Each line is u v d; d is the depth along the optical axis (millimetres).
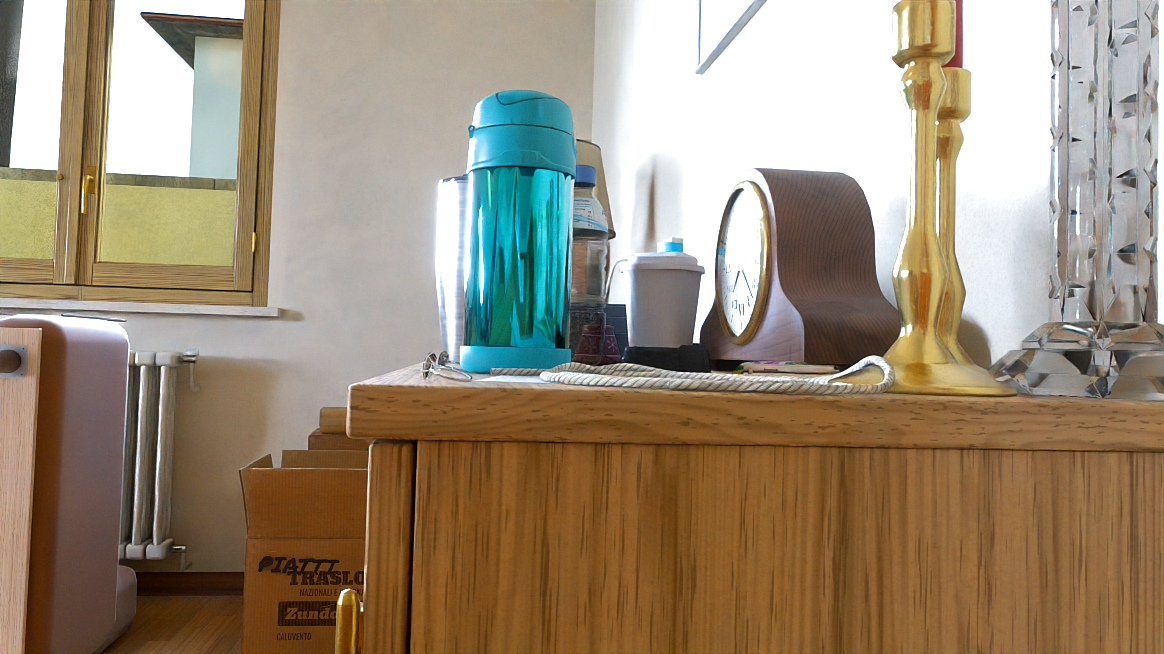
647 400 361
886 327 669
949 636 380
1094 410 386
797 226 729
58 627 1904
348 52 2921
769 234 737
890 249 846
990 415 380
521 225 530
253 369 2846
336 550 2116
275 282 2864
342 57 2918
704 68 1535
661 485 367
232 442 2829
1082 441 385
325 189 2896
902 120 831
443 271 849
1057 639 387
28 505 1818
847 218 739
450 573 354
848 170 946
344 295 2891
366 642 351
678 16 1775
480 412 352
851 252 732
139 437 2674
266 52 2889
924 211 443
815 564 374
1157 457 396
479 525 356
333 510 2109
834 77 992
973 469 385
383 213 2917
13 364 1798
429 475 355
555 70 3008
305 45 2904
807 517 374
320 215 2890
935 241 441
